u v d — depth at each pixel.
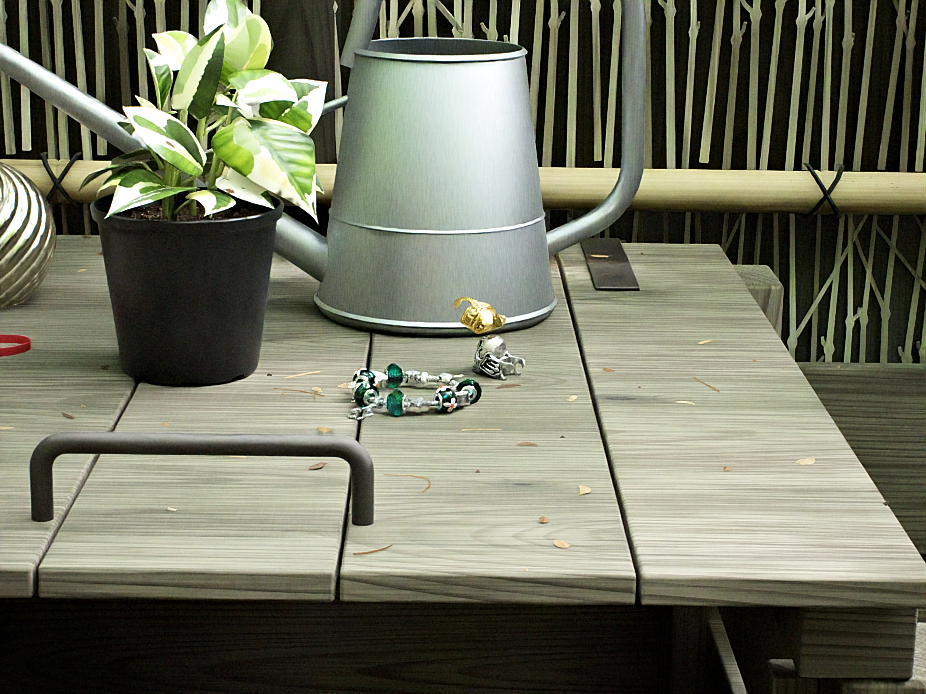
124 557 0.835
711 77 1.587
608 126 1.596
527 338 1.202
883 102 1.602
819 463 0.974
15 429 1.007
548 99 1.589
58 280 1.331
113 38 1.583
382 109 1.191
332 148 1.599
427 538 0.863
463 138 1.185
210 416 1.034
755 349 1.185
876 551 0.857
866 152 1.612
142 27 1.572
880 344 1.652
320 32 1.572
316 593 0.826
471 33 1.577
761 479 0.949
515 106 1.205
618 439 1.007
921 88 1.599
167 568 0.824
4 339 1.162
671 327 1.234
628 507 0.907
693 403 1.069
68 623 1.577
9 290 1.242
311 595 0.826
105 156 1.607
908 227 1.627
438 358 1.154
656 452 0.987
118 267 1.074
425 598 0.827
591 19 1.583
